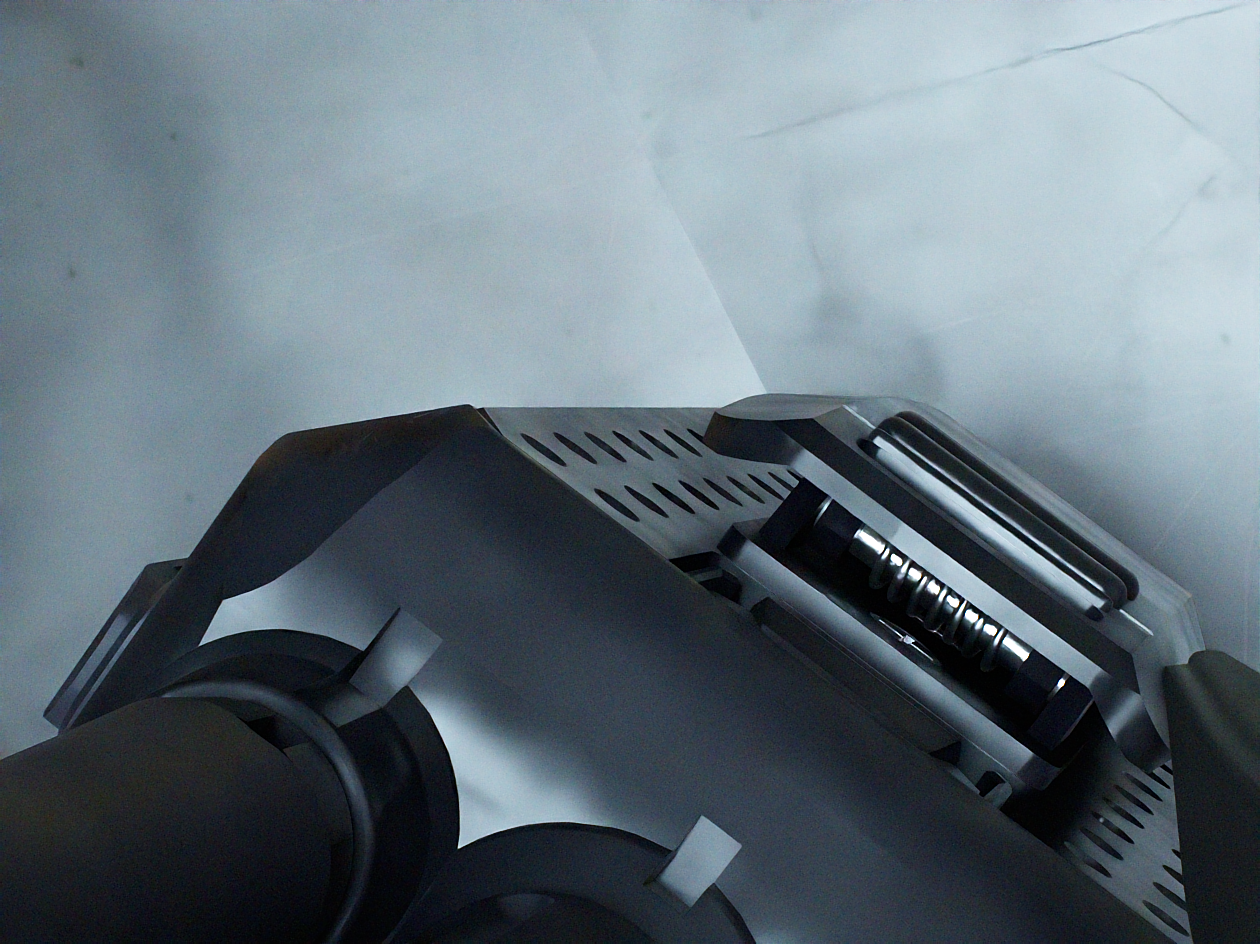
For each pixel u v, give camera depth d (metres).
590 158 0.281
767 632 0.175
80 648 0.291
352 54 0.285
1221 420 0.271
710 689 0.165
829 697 0.166
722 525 0.191
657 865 0.161
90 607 0.290
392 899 0.160
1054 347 0.274
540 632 0.166
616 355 0.281
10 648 0.292
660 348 0.280
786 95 0.278
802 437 0.179
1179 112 0.271
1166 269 0.272
